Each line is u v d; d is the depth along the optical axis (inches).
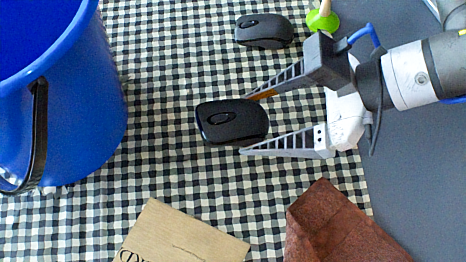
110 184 24.76
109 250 23.11
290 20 29.71
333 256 22.64
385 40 28.98
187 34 29.31
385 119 26.36
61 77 17.63
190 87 27.47
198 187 24.63
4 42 25.15
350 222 23.42
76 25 16.28
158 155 25.51
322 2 27.83
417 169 24.89
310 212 23.72
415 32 29.28
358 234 23.12
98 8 19.53
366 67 17.83
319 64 16.18
